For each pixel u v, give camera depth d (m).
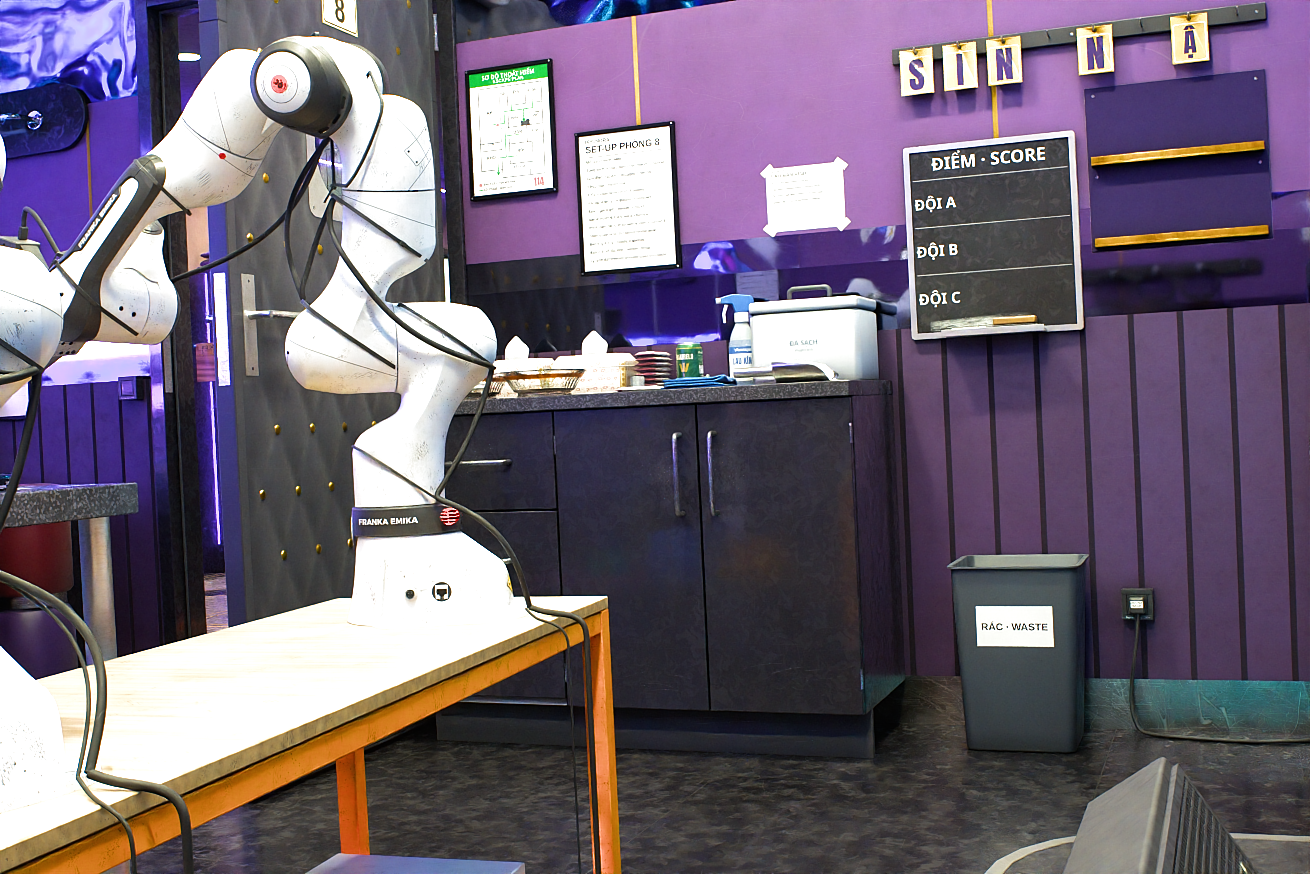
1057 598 3.221
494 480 3.539
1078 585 3.249
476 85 4.007
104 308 1.790
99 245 1.761
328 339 1.738
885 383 3.546
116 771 1.041
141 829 0.984
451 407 1.799
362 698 1.289
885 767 3.203
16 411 4.641
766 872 2.515
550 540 3.489
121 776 1.025
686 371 3.567
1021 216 3.483
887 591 3.479
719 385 3.382
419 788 3.211
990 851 2.567
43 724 0.996
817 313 3.459
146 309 1.843
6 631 3.993
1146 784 1.507
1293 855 2.078
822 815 2.851
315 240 1.776
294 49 1.657
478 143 4.010
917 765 3.206
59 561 4.066
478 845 2.756
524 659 1.655
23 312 1.037
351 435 3.550
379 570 1.741
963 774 3.108
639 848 2.691
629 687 3.426
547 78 3.929
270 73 1.658
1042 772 3.089
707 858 2.611
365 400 3.620
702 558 3.355
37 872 0.885
